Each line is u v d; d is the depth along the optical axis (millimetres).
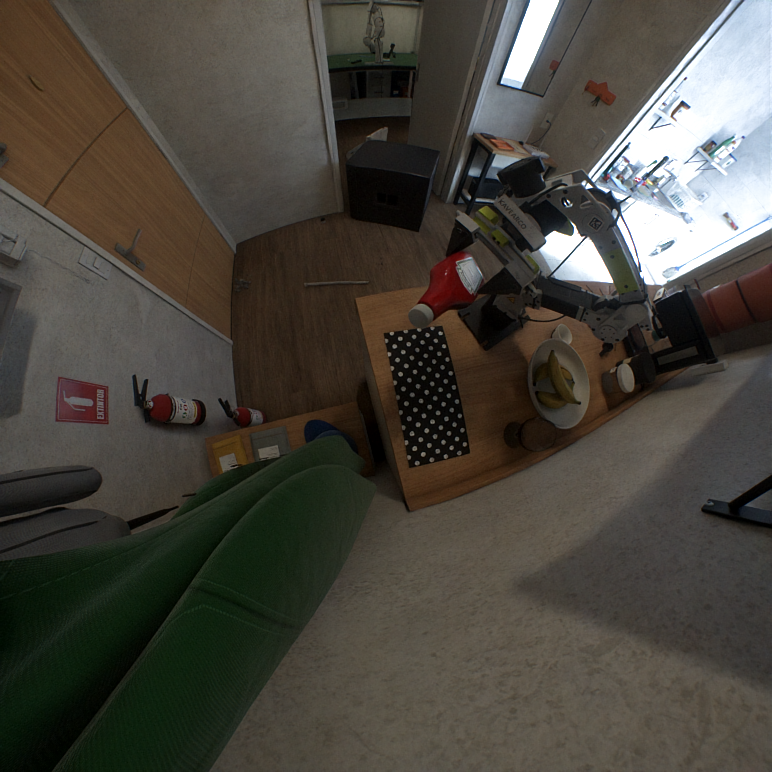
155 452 626
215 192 1043
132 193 463
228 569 76
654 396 458
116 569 51
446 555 253
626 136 482
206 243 1140
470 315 569
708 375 342
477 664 83
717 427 154
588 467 312
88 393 371
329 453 383
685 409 263
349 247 1620
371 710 65
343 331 1511
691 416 226
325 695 77
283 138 852
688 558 66
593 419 545
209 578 66
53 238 233
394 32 1093
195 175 843
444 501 460
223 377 1316
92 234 344
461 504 413
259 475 223
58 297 273
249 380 1457
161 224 677
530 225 217
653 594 64
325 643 129
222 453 922
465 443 530
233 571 77
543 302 387
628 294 222
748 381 185
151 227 614
